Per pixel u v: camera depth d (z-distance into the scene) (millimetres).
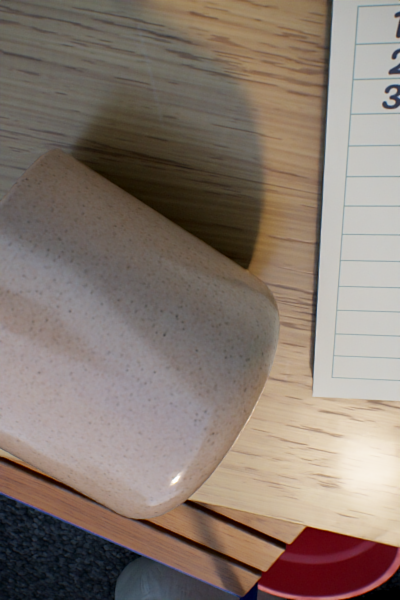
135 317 148
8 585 1602
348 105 172
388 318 203
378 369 214
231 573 735
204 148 193
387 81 168
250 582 738
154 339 149
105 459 153
